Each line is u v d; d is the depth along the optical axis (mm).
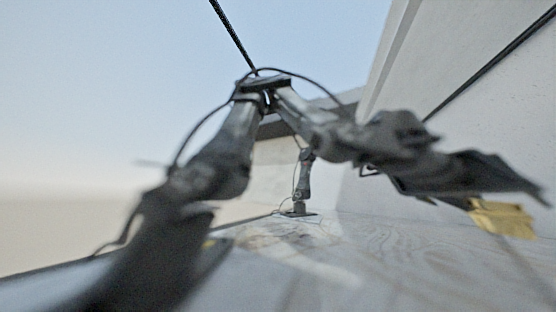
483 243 258
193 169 94
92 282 61
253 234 219
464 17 545
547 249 245
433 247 213
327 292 95
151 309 59
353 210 727
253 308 71
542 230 370
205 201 85
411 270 134
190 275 79
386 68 442
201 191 81
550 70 313
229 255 128
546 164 344
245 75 172
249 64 447
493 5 459
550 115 325
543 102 331
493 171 118
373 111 1529
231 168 101
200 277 84
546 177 346
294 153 10321
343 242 208
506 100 394
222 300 75
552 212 345
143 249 68
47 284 78
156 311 59
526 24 398
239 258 124
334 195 825
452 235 312
